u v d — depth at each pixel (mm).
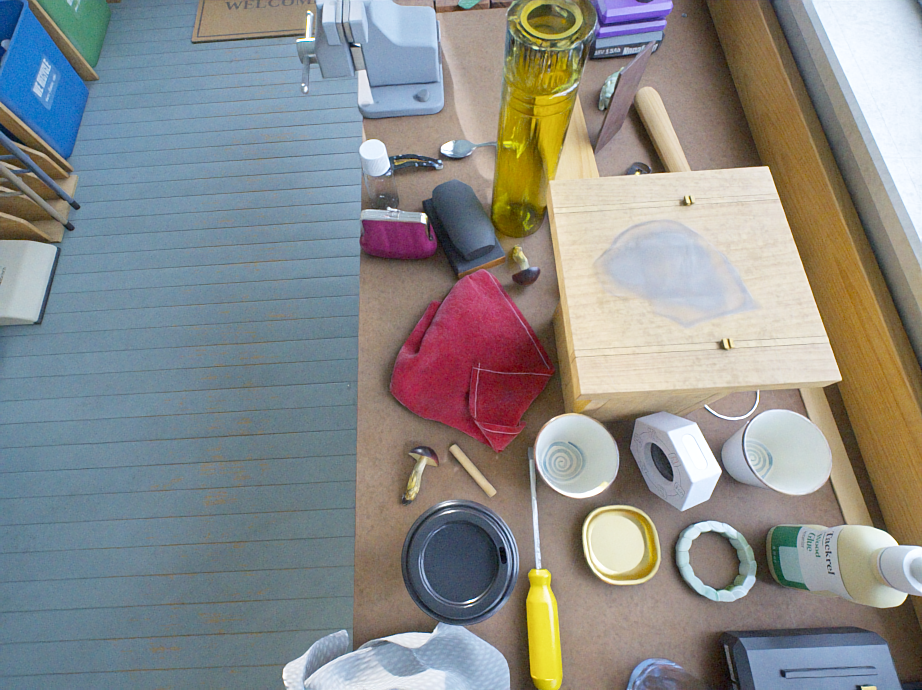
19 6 1640
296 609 1245
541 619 410
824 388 495
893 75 478
